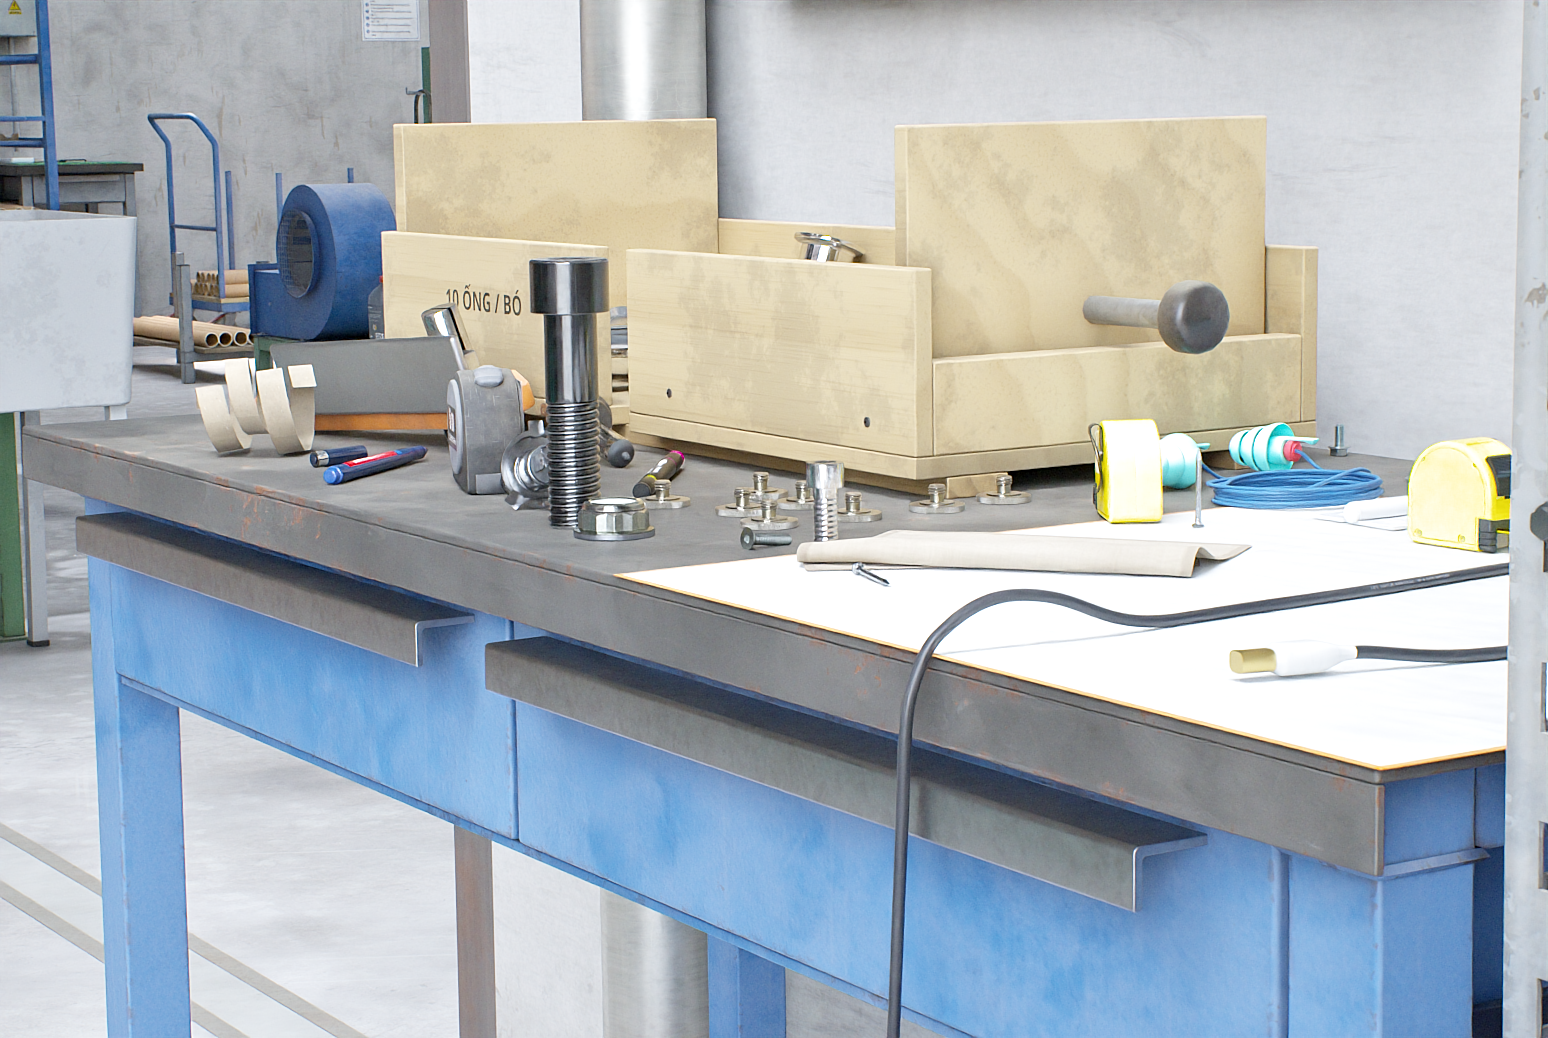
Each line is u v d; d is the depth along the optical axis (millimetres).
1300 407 1747
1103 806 1131
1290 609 1260
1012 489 1658
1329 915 1040
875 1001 1292
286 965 3762
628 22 2349
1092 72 2023
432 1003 3593
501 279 1990
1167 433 1696
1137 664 1145
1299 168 1863
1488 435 1750
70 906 4059
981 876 1208
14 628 6077
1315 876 1044
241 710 1852
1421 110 1772
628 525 1492
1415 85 1775
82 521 1961
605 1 2354
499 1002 2904
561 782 1505
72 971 3757
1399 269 1798
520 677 1459
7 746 5074
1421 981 1034
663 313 1816
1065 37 2044
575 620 1419
